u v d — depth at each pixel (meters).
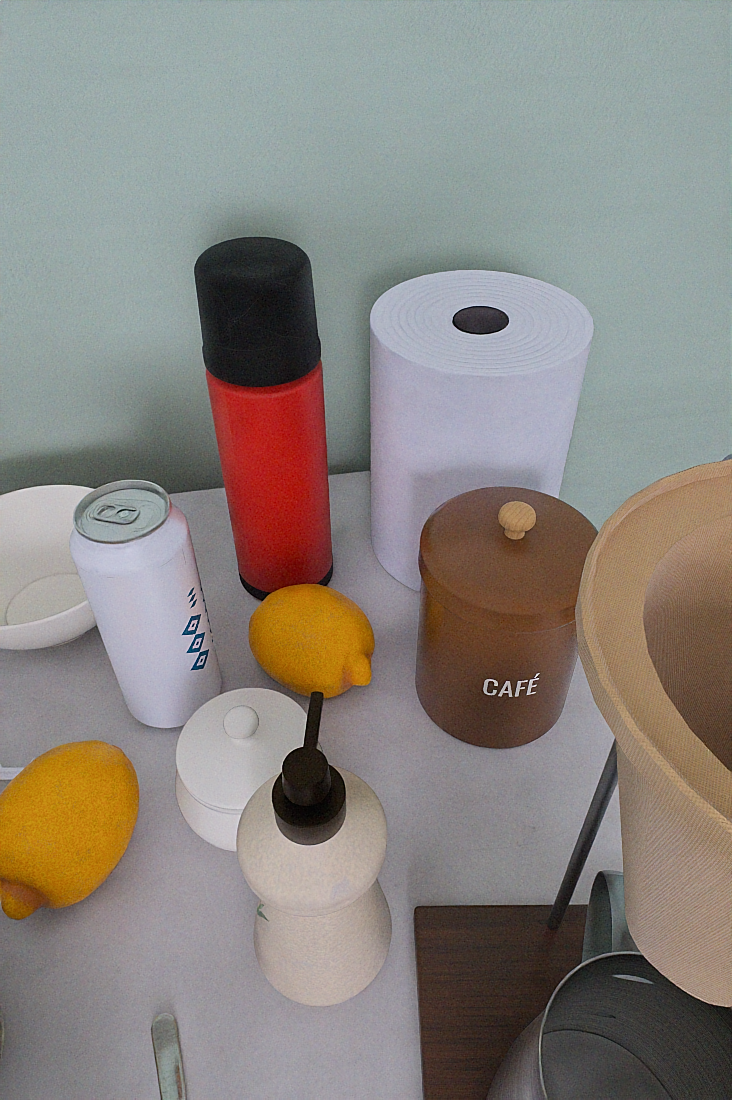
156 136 0.542
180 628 0.468
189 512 0.694
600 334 0.718
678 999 0.306
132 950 0.428
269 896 0.327
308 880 0.325
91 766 0.433
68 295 0.604
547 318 0.529
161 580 0.436
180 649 0.478
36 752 0.517
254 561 0.583
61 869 0.405
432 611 0.466
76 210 0.564
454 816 0.483
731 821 0.121
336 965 0.378
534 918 0.425
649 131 0.603
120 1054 0.393
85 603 0.522
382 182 0.590
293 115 0.549
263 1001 0.409
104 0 0.488
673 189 0.638
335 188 0.587
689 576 0.190
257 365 0.466
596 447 0.810
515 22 0.537
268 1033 0.399
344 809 0.328
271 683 0.557
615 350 0.733
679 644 0.203
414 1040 0.396
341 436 0.740
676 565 0.182
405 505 0.570
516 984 0.402
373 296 0.650
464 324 0.548
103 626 0.461
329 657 0.502
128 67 0.513
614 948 0.312
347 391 0.708
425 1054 0.380
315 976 0.380
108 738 0.524
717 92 0.594
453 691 0.490
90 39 0.500
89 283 0.600
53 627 0.519
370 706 0.542
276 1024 0.402
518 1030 0.387
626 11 0.546
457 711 0.501
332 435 0.737
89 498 0.444
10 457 0.689
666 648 0.201
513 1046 0.338
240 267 0.446
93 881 0.420
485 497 0.483
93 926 0.437
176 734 0.526
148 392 0.671
